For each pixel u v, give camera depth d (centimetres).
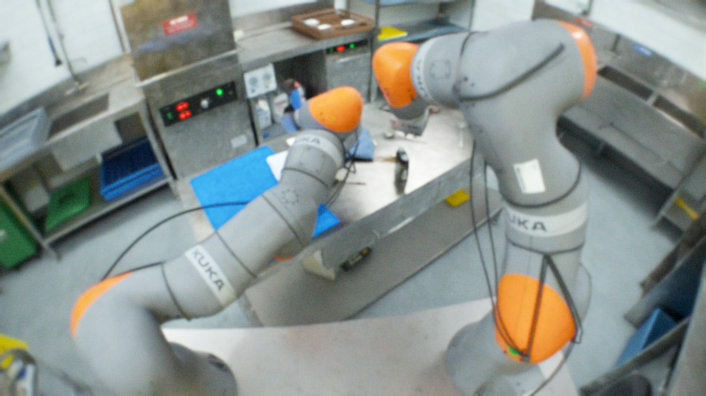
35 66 154.3
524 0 282.0
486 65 32.8
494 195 205.4
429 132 136.5
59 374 91.8
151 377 41.8
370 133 135.1
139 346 41.9
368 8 313.3
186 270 52.6
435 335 86.1
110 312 42.9
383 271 165.3
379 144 129.7
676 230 207.9
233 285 56.3
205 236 95.5
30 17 133.3
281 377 76.9
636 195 239.6
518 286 46.4
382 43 296.0
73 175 218.5
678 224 184.8
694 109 183.7
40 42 148.4
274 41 234.5
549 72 31.5
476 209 196.5
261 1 245.5
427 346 83.8
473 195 205.2
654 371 81.8
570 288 43.0
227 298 56.0
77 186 203.5
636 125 192.6
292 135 133.9
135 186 207.9
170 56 166.4
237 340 83.6
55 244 192.2
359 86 283.0
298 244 66.3
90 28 170.5
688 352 60.2
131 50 148.8
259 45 229.1
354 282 160.5
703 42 155.3
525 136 34.5
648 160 193.8
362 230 109.1
